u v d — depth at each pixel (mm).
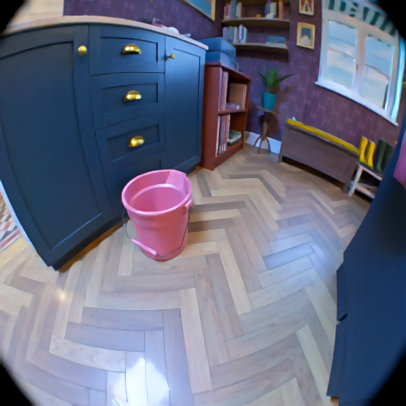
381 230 299
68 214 497
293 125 1381
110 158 618
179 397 262
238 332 432
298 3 850
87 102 430
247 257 687
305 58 1200
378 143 934
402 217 194
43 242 398
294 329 411
